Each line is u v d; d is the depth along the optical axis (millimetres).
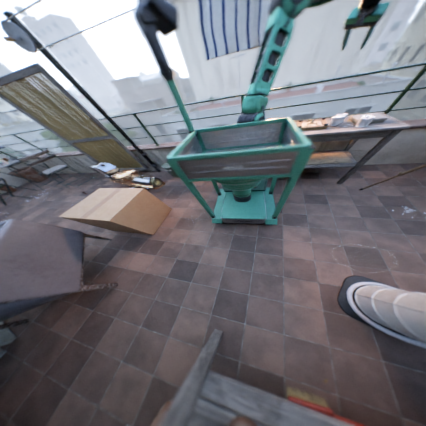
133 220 1123
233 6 698
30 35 982
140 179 1561
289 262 981
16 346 872
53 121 1644
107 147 1941
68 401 674
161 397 639
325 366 630
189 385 415
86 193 2237
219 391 481
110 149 1973
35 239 827
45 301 727
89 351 798
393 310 550
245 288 906
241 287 914
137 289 1010
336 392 577
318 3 488
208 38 814
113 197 1155
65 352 812
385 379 581
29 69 1147
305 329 726
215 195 1675
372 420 522
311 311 774
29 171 2772
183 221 1440
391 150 1436
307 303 802
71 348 821
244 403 456
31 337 894
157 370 702
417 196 1216
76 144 1982
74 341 843
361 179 1480
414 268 843
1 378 773
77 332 875
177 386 655
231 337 748
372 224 1091
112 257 1251
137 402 639
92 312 945
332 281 860
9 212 2184
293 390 597
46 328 919
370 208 1200
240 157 466
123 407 635
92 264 1229
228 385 487
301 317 762
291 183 599
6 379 767
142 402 637
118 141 1788
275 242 1109
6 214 2152
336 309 763
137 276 1083
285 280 904
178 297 930
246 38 794
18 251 719
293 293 846
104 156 2160
